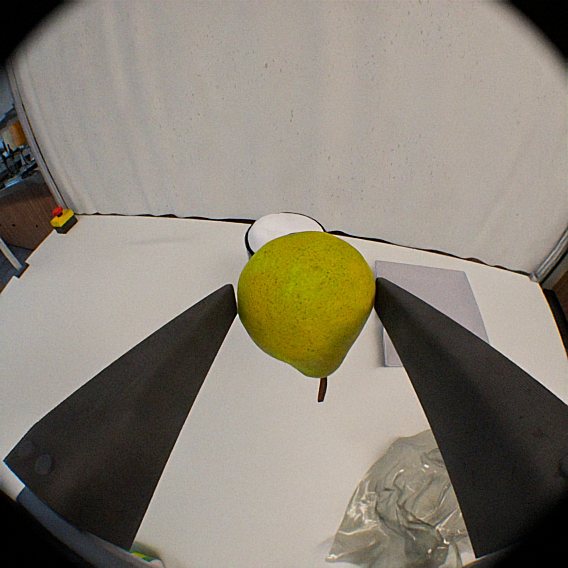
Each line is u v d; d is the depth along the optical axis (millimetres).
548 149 204
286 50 247
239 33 232
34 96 284
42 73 239
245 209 510
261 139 372
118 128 382
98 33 200
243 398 280
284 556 144
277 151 385
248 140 383
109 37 213
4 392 220
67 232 561
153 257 457
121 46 237
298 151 382
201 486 201
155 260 451
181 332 69
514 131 221
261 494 199
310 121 331
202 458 225
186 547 142
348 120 320
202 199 502
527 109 182
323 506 187
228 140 390
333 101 296
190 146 404
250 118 348
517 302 355
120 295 391
